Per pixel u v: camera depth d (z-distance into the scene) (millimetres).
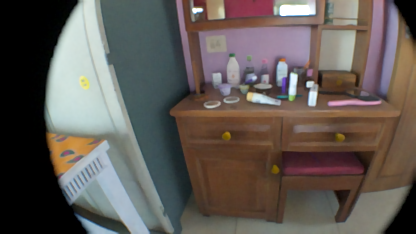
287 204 1046
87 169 336
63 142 415
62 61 465
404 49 657
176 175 879
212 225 945
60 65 472
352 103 605
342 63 865
